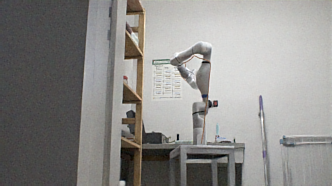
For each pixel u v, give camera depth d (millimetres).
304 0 3731
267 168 3417
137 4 2695
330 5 3675
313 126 3436
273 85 3585
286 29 3692
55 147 430
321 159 3357
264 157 3226
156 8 3980
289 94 3540
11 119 411
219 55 3744
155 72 3811
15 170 403
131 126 3257
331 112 3438
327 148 3326
